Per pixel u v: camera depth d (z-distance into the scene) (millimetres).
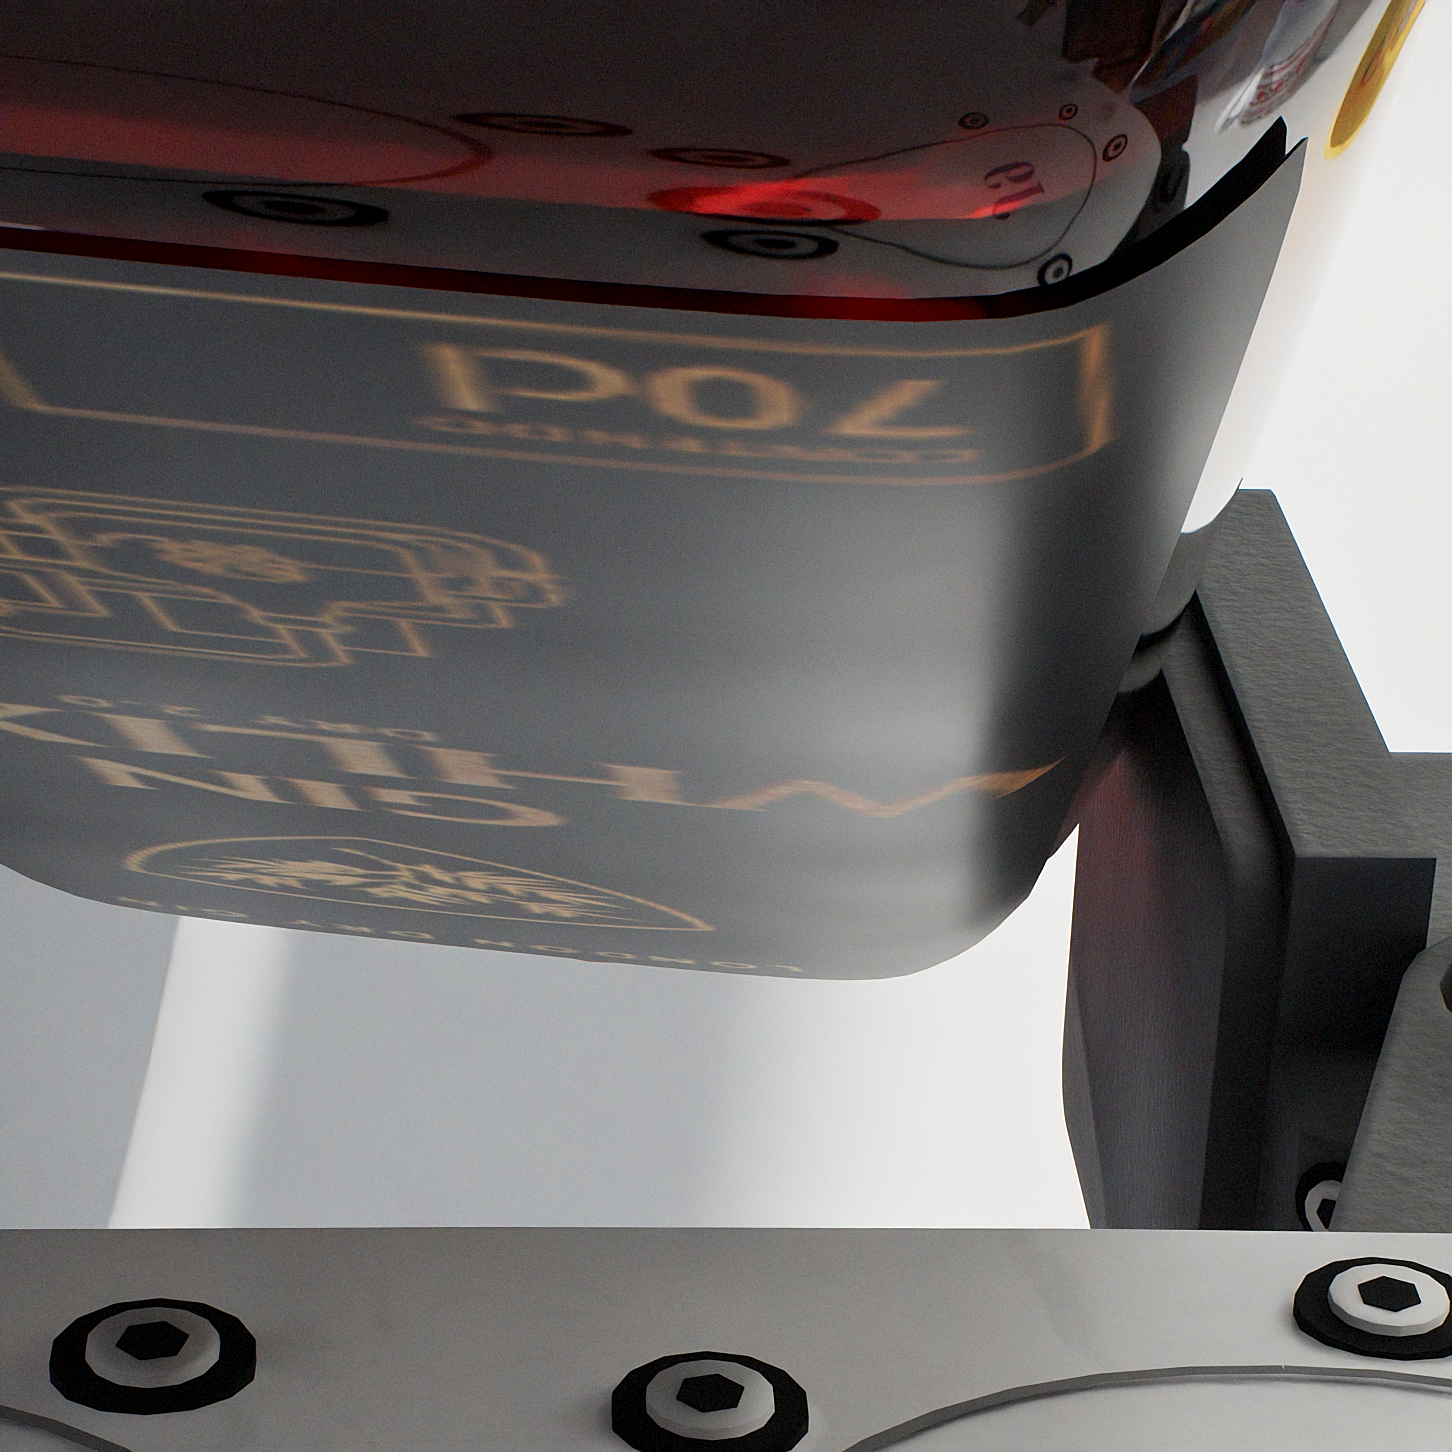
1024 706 111
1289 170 72
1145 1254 116
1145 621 112
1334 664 164
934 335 72
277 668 110
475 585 96
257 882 163
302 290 72
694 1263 114
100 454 86
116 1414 104
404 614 100
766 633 99
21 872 175
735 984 458
